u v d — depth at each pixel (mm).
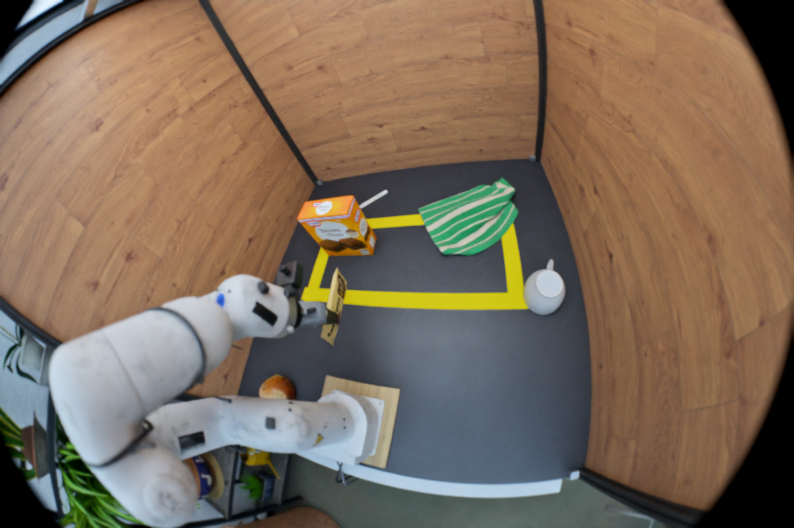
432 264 611
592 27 176
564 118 425
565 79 354
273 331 288
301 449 234
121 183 298
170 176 418
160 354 120
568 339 389
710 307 70
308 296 680
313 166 936
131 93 268
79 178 197
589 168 360
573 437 269
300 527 590
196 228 499
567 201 504
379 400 447
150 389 100
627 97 177
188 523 272
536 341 417
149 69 289
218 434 220
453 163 807
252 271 680
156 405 103
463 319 505
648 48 88
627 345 226
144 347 110
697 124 65
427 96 620
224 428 228
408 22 439
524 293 469
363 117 719
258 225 710
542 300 417
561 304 436
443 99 617
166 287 411
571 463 236
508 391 383
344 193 902
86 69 130
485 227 608
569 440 269
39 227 115
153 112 340
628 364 211
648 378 153
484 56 474
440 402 419
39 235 115
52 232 146
